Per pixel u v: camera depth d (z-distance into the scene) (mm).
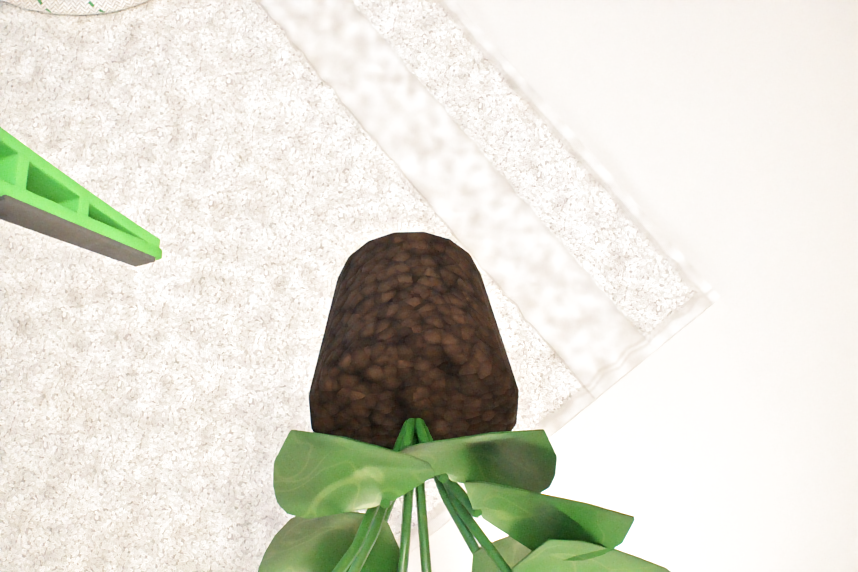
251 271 667
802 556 636
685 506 642
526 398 651
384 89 687
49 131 685
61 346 659
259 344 658
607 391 655
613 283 663
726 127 685
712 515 641
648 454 648
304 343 658
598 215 671
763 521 640
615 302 661
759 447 648
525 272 665
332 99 687
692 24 698
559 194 674
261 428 649
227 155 681
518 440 328
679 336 661
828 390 654
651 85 690
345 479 334
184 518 640
